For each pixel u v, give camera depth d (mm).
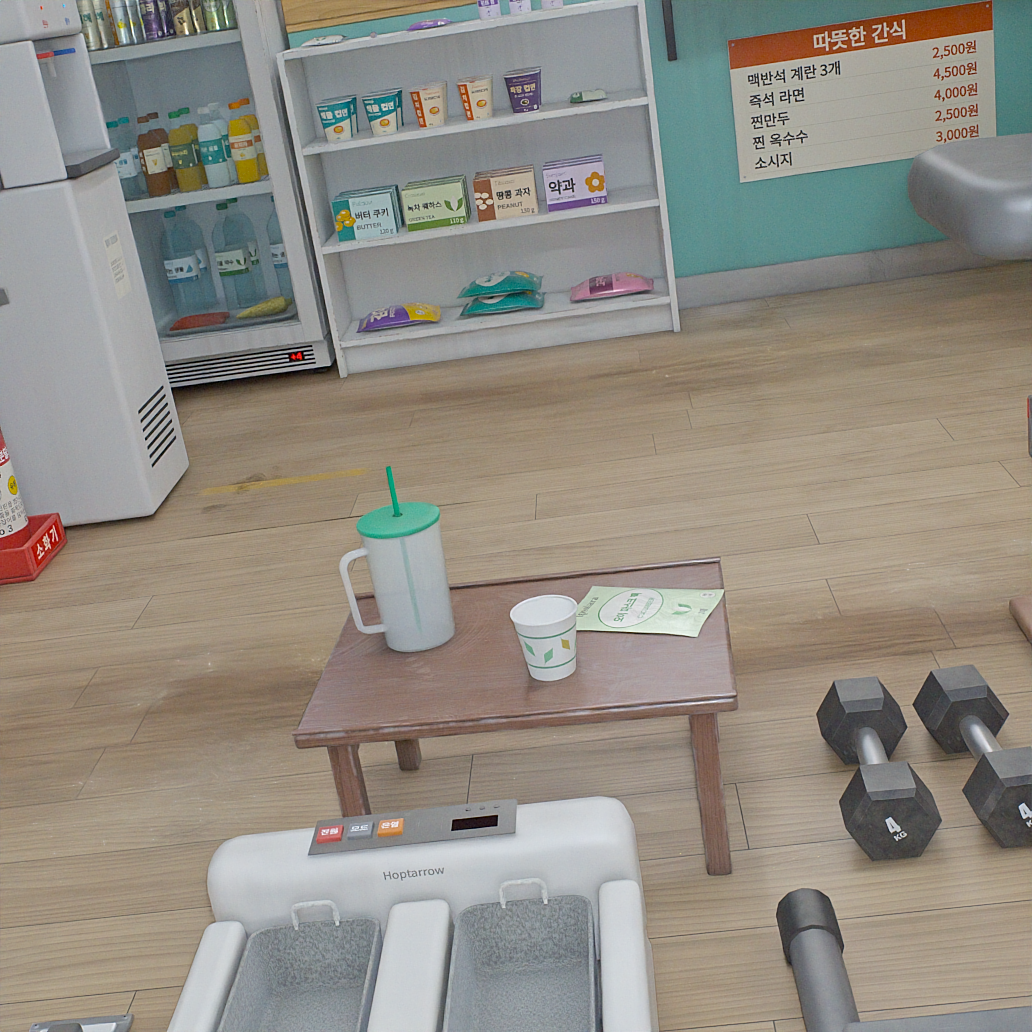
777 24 3782
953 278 3923
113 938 1643
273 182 3714
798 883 1551
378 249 4019
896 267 3992
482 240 4001
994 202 847
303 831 1392
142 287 3111
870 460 2715
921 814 1533
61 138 3016
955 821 1613
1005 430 2758
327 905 1340
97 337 2863
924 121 3856
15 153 2735
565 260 4014
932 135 3868
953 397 2986
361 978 1364
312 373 3999
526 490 2844
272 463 3265
